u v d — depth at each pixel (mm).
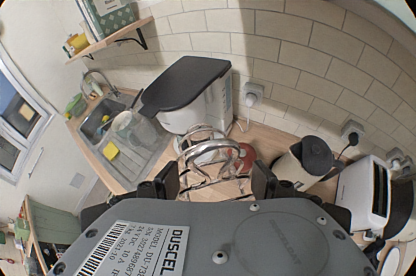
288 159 330
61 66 783
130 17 340
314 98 346
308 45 239
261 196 91
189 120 345
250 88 423
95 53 743
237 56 386
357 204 221
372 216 154
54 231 666
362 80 193
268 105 484
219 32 342
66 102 981
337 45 186
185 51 461
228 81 393
